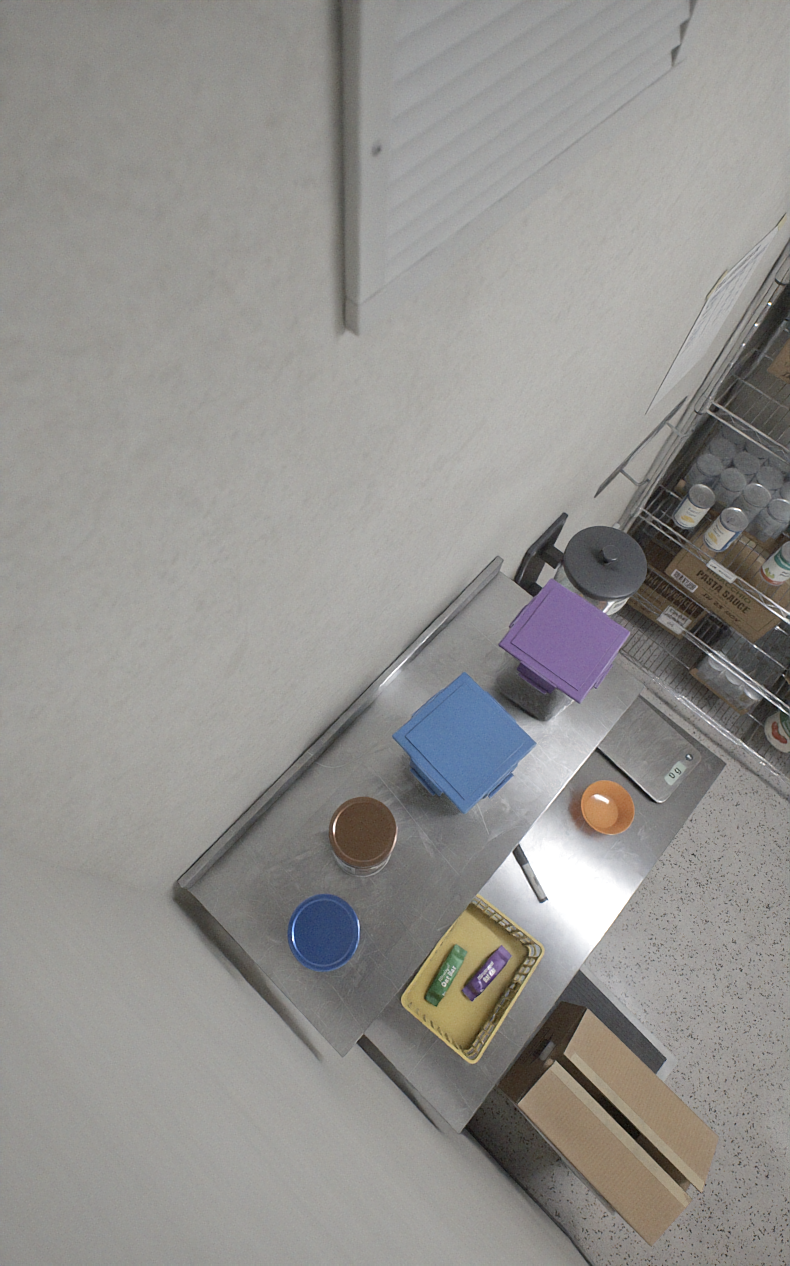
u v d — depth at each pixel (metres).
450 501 0.762
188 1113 0.388
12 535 0.314
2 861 0.473
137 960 0.556
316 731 0.968
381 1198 0.588
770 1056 2.194
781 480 1.918
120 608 0.416
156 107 0.238
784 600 2.076
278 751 0.886
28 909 0.439
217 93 0.252
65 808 0.531
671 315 0.976
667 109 0.542
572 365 0.779
